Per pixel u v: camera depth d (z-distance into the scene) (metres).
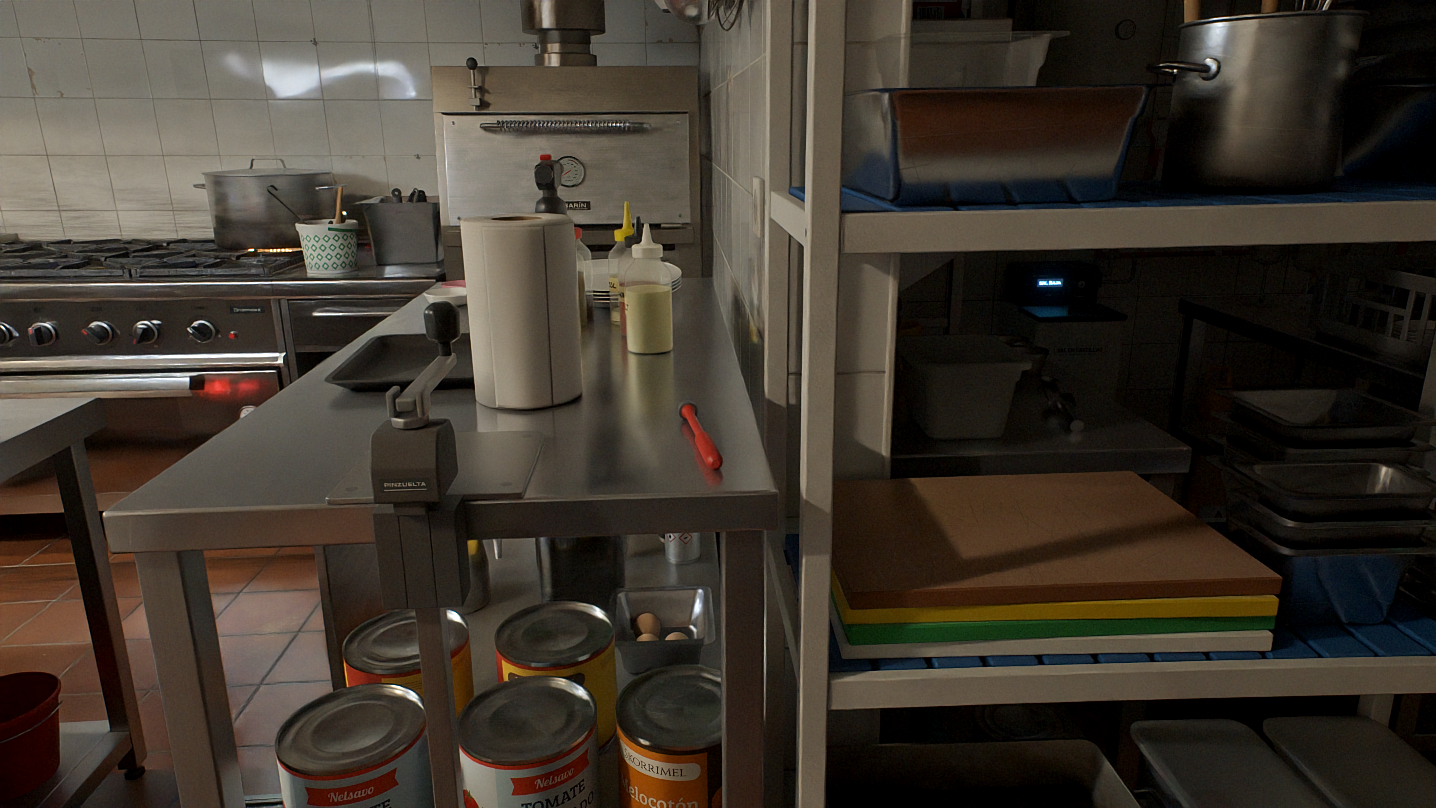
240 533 0.819
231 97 3.531
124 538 0.814
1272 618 0.962
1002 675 0.928
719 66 2.326
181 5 3.437
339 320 2.859
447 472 0.789
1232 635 0.959
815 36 0.750
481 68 2.725
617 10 3.517
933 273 3.864
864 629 0.933
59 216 3.617
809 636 0.901
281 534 0.821
